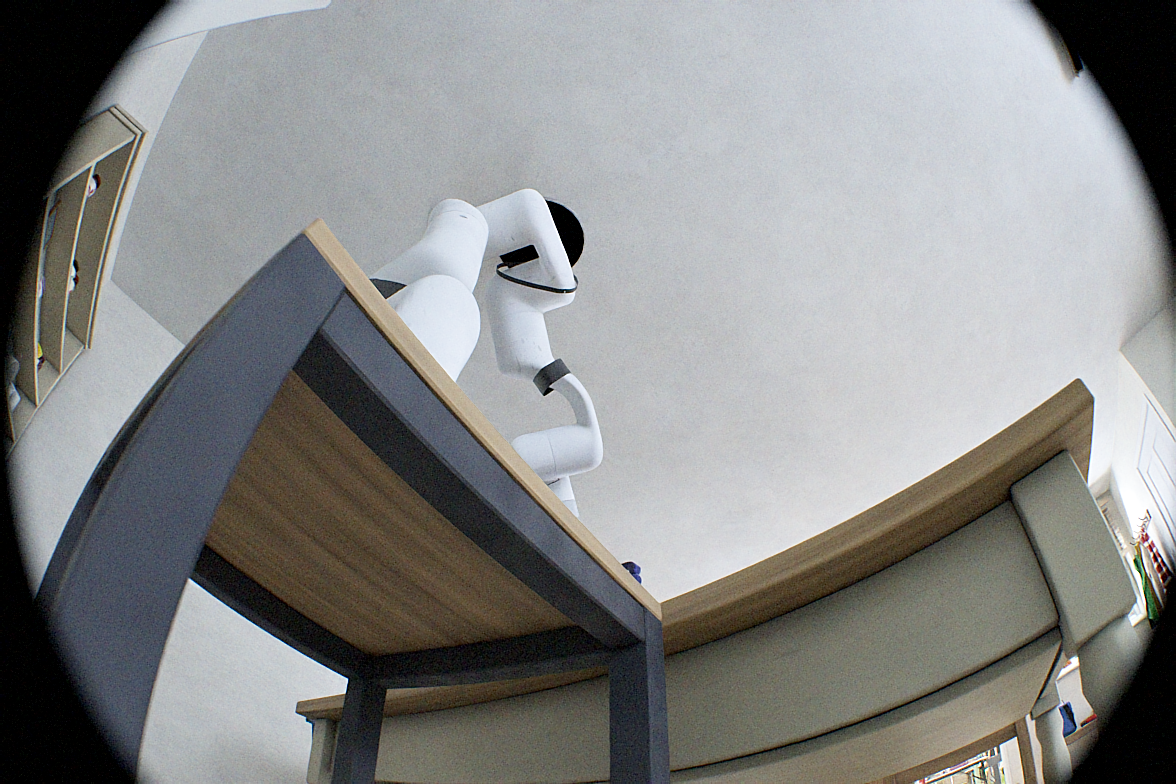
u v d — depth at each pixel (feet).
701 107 5.277
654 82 5.093
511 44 4.760
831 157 5.572
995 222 5.857
